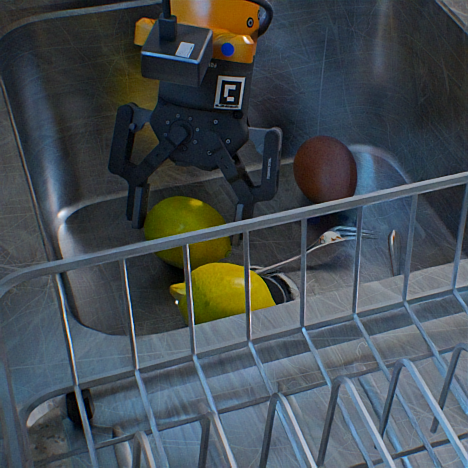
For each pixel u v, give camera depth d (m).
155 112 0.847
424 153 0.963
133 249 0.483
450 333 0.589
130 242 0.921
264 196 0.852
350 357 0.573
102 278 0.884
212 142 0.838
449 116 0.903
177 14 0.807
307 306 0.595
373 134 1.029
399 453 0.500
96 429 0.532
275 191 0.858
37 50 0.866
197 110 0.841
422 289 0.608
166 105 0.847
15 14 0.853
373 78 0.995
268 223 0.502
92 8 0.867
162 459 0.493
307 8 0.935
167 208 0.864
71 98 0.904
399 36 0.959
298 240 0.927
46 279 0.609
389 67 0.982
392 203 0.972
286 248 0.919
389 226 0.945
